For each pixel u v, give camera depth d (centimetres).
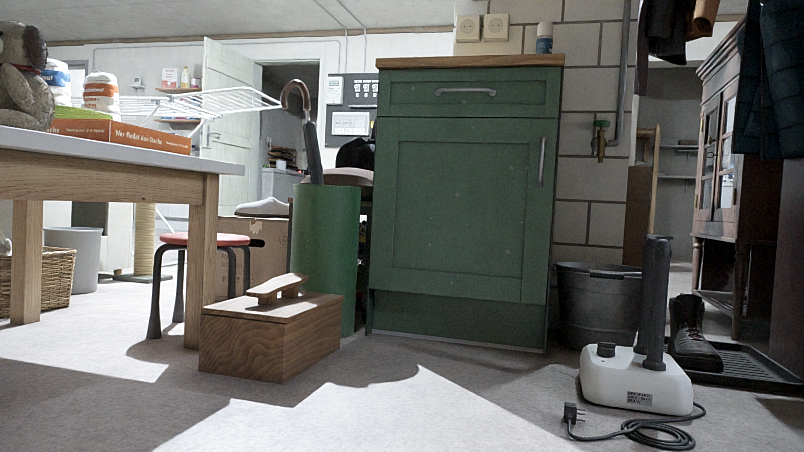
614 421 109.1
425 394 118.9
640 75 231.1
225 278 208.7
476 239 158.2
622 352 131.1
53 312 177.9
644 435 101.3
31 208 159.8
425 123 160.8
